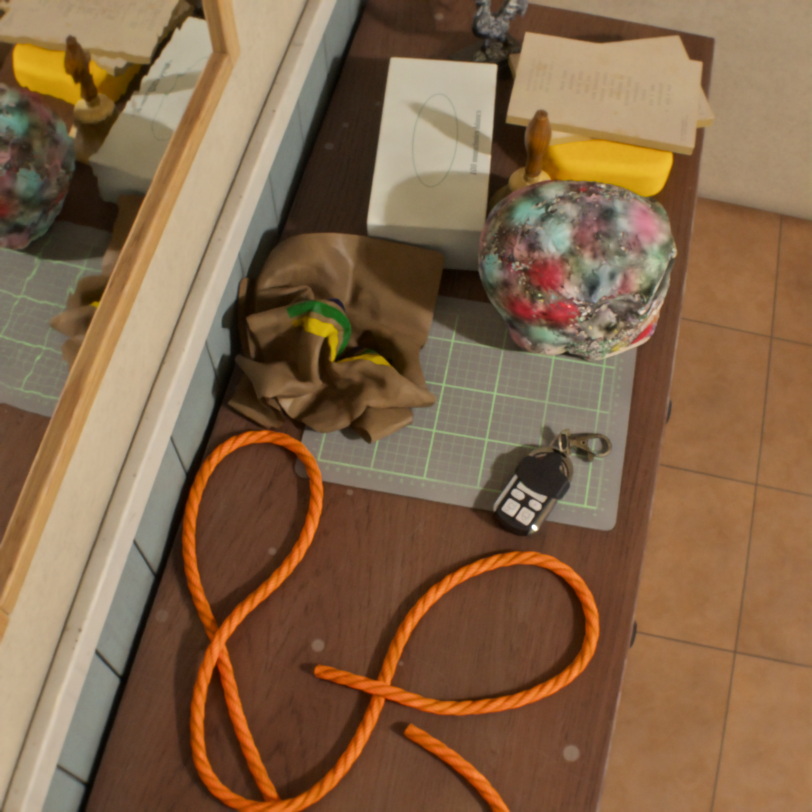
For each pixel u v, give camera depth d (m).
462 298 1.172
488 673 0.993
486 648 1.003
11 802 0.793
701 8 1.811
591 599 1.012
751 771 1.710
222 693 0.987
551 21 1.355
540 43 1.248
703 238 2.175
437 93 1.210
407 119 1.193
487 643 1.005
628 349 1.136
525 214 1.019
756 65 1.887
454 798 0.943
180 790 0.948
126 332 0.870
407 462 1.085
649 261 1.009
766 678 1.779
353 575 1.037
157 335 0.941
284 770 0.955
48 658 0.839
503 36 1.267
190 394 1.044
